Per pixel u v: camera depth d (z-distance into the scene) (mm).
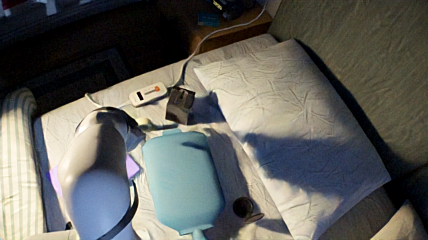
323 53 1059
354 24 882
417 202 882
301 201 780
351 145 869
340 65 1009
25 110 809
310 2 1011
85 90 1554
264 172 837
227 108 903
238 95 896
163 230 779
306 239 758
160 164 810
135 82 982
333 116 898
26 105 827
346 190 810
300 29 1115
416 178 868
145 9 1927
